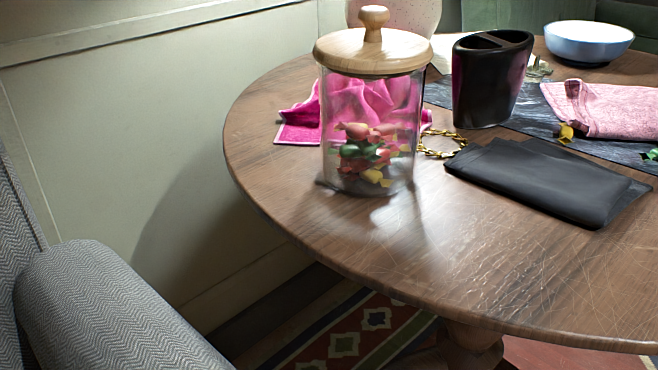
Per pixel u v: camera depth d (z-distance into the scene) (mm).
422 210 481
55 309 497
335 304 1375
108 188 830
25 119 699
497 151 563
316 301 1393
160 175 895
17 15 646
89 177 799
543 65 827
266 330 1280
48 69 696
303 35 1019
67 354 464
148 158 864
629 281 396
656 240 439
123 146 822
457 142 601
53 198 769
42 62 687
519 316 366
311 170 548
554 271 406
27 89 686
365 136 491
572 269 408
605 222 450
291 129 630
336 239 445
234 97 950
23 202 558
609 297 381
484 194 504
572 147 584
